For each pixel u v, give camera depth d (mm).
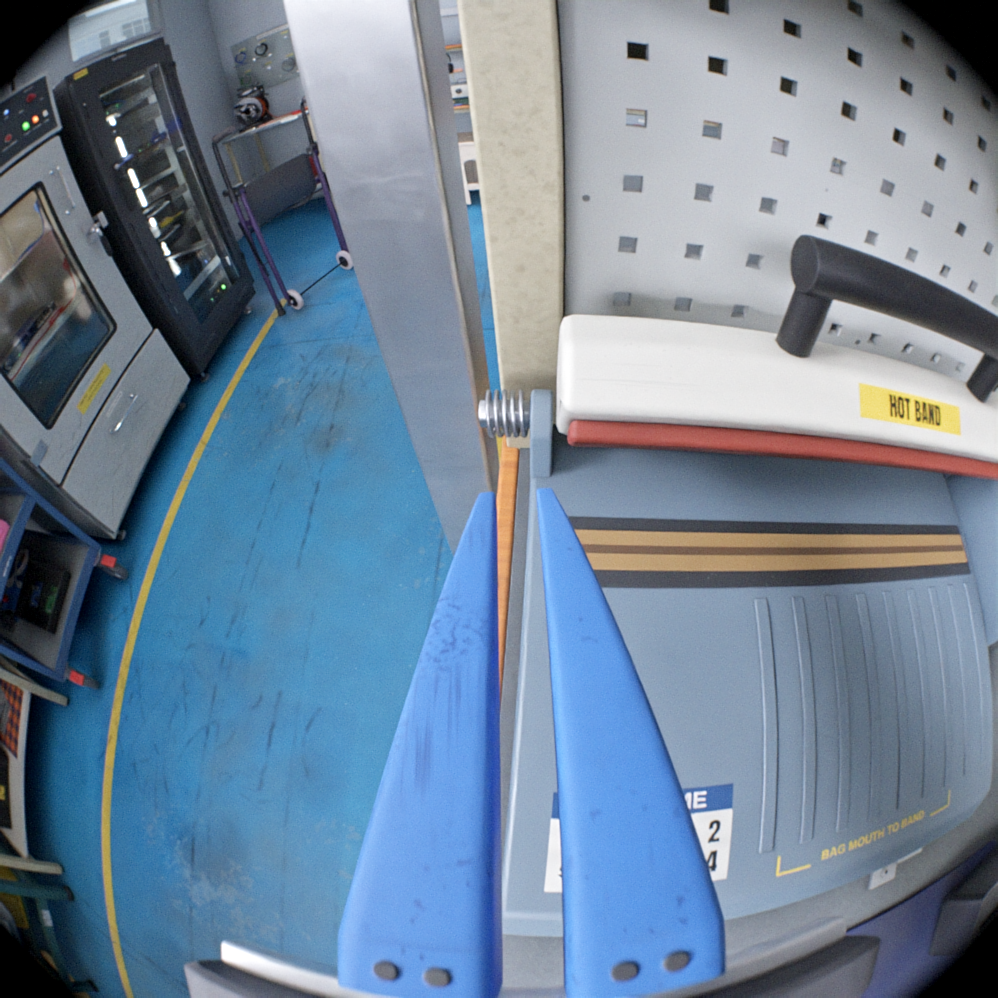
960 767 133
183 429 1625
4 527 764
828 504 238
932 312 103
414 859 62
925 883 121
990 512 182
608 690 84
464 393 318
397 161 176
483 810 69
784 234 190
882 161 125
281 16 1427
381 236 214
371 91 141
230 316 1822
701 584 221
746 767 172
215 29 1343
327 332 1827
